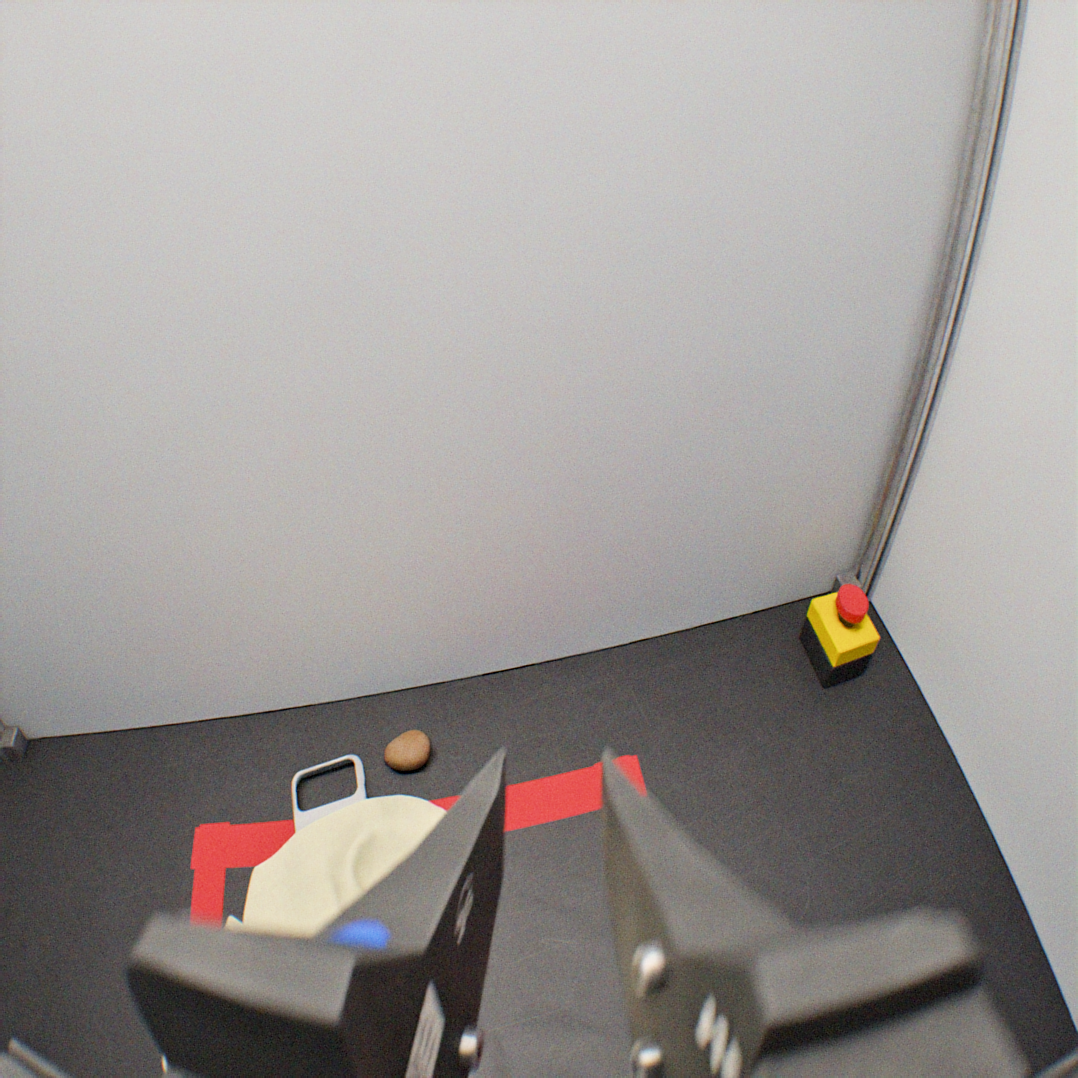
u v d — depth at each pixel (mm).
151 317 335
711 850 495
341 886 434
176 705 544
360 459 448
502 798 112
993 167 375
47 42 206
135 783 505
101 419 359
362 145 322
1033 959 373
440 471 473
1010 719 447
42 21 197
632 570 589
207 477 417
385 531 492
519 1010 408
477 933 90
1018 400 410
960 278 438
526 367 441
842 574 680
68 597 432
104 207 281
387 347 404
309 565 491
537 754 562
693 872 79
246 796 514
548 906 466
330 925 66
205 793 510
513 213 373
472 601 561
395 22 284
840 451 567
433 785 538
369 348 401
